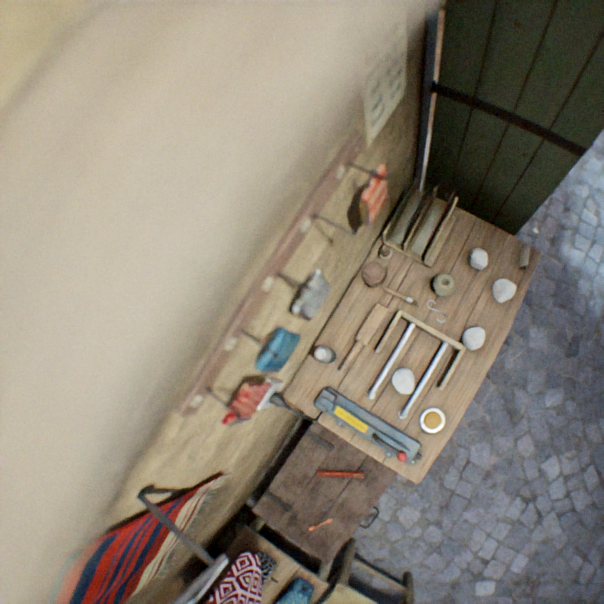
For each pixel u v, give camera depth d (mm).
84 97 98
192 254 68
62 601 388
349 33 72
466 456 1505
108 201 78
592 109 490
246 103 73
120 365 65
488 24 482
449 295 969
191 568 1393
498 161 830
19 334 77
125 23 109
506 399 1523
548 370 1494
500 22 463
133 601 862
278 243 517
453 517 1437
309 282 550
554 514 1292
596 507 1232
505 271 940
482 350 906
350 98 89
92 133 89
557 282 1581
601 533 1179
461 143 866
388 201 991
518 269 930
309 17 77
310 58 72
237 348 590
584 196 1632
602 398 1369
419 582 1380
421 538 1448
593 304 1495
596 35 362
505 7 428
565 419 1406
